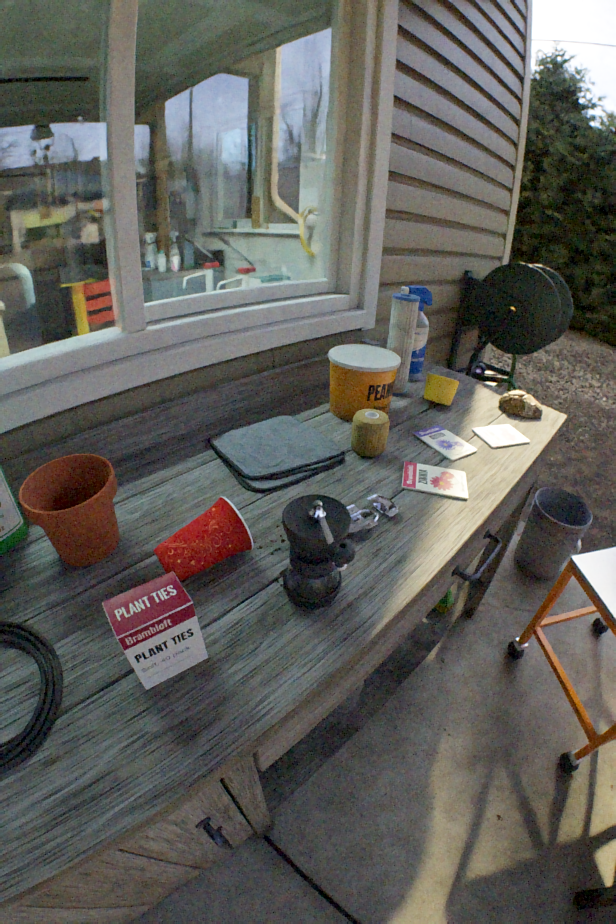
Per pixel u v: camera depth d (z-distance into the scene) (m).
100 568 0.480
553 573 1.552
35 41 1.302
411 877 0.684
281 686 0.369
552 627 1.349
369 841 0.775
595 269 5.660
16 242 3.975
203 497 0.618
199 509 0.593
